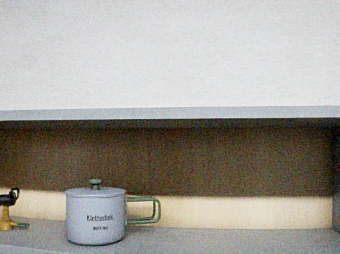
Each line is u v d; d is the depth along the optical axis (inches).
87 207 21.86
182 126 26.00
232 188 27.43
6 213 25.07
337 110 17.96
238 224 27.14
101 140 29.39
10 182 30.50
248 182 27.26
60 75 31.28
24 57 32.04
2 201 24.54
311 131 26.76
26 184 30.23
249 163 27.36
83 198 21.92
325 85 27.58
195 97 29.20
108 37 30.80
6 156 30.75
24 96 31.73
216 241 23.39
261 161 27.22
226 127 27.03
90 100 30.64
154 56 30.01
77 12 31.49
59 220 29.40
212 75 29.11
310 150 26.67
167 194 28.20
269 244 22.23
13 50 32.30
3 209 25.03
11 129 30.85
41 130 30.35
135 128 28.90
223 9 29.36
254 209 27.03
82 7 31.44
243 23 29.01
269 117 18.52
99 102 30.49
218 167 27.72
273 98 28.19
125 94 30.17
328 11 27.93
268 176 27.05
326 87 27.55
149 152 28.67
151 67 29.98
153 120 20.51
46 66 31.58
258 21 28.82
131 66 30.27
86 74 30.88
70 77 31.10
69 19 31.56
